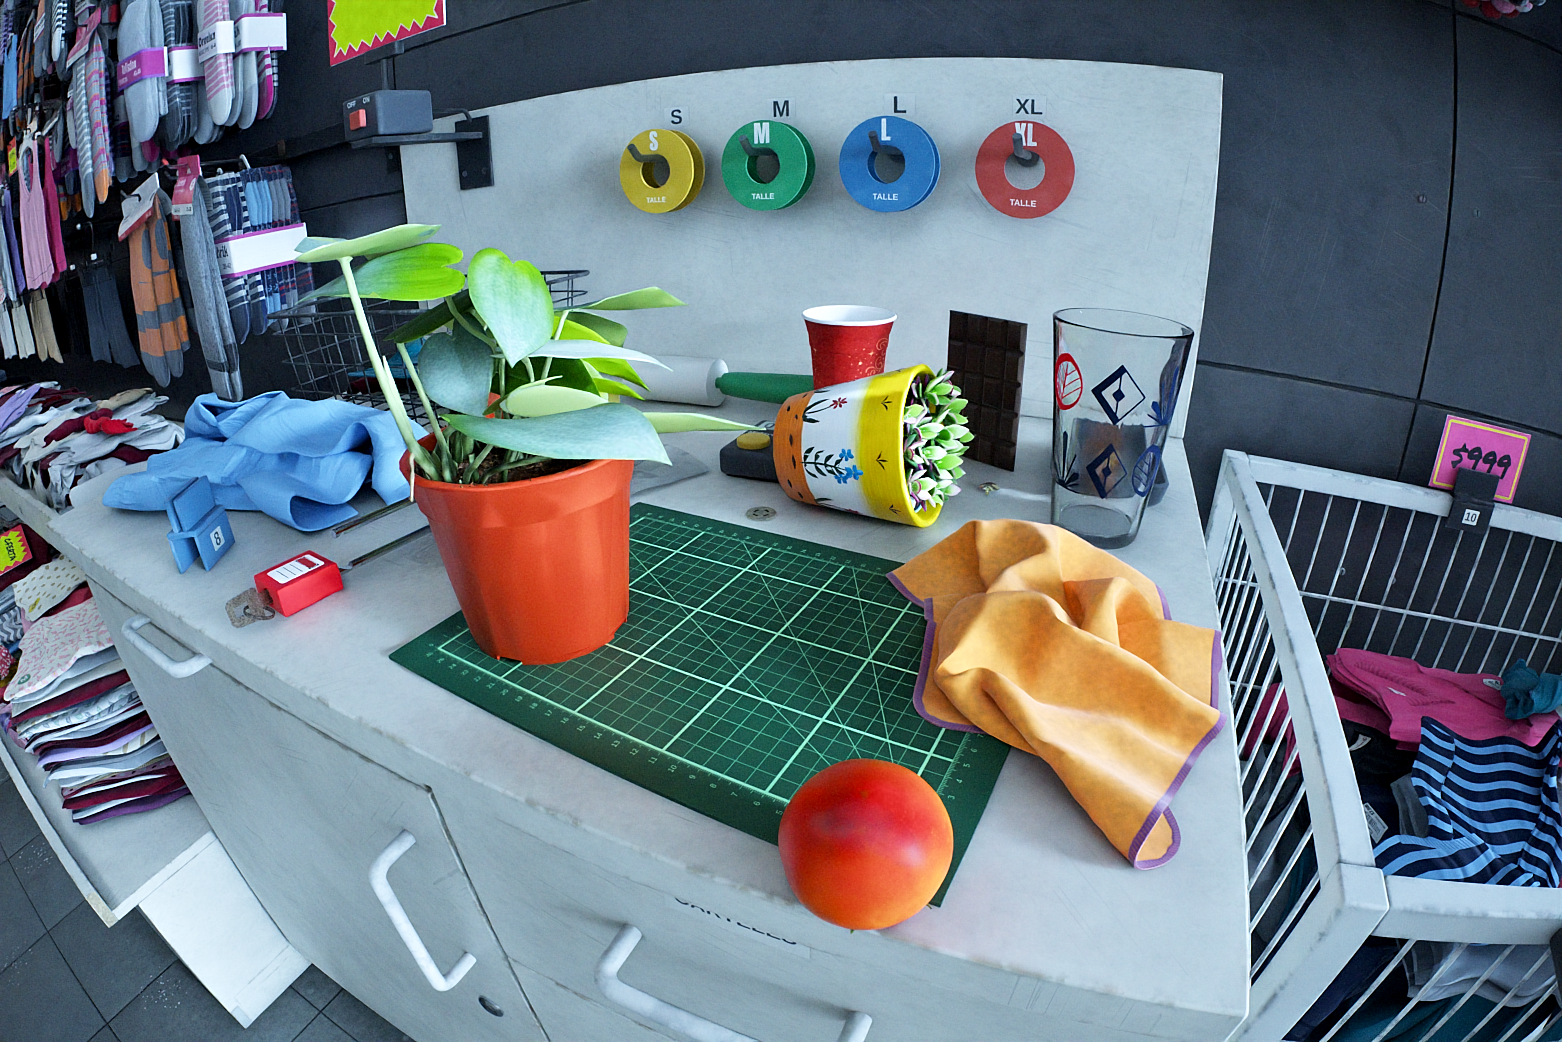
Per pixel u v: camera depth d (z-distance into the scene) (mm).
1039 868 246
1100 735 296
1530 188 415
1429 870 312
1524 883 266
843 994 292
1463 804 350
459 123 821
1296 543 655
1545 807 312
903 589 416
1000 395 567
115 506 544
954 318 571
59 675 708
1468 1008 311
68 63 779
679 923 317
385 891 390
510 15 752
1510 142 408
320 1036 824
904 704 331
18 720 671
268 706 436
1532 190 414
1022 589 371
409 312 638
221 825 715
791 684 346
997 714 309
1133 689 305
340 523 523
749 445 566
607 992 304
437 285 285
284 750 459
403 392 857
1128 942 213
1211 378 633
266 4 790
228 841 739
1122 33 536
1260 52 491
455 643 377
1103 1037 241
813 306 752
